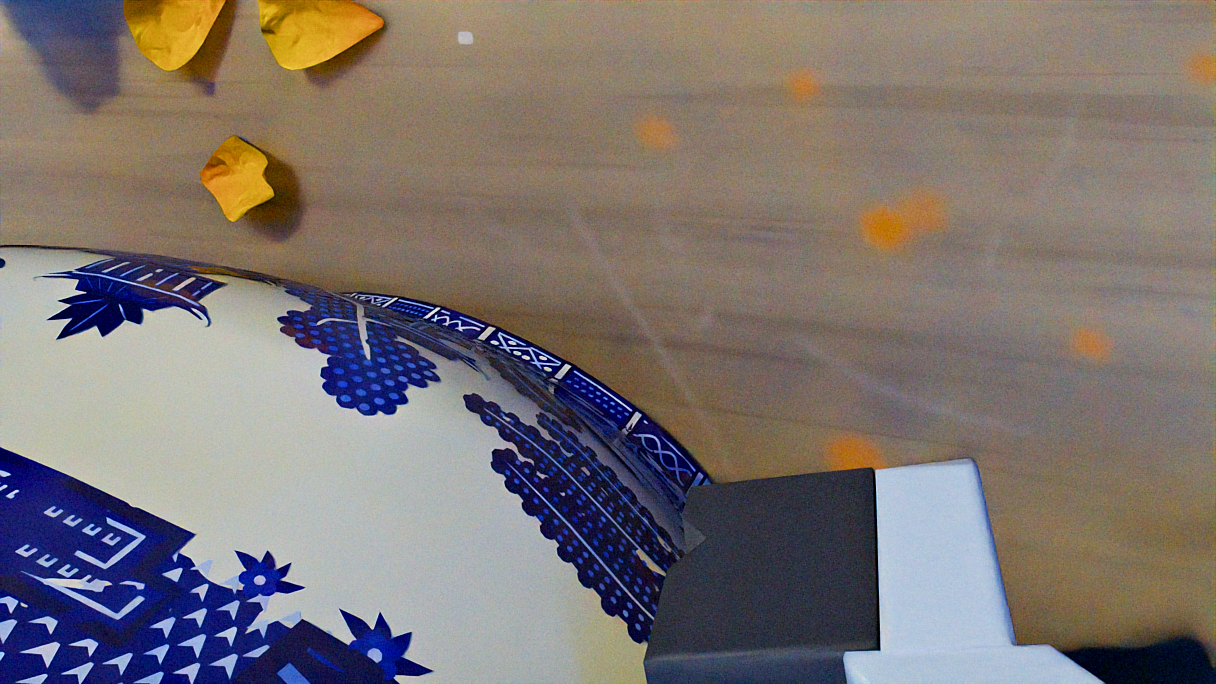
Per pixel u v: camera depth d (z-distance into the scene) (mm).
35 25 141
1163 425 96
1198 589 98
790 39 101
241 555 62
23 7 141
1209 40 88
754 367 111
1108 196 94
